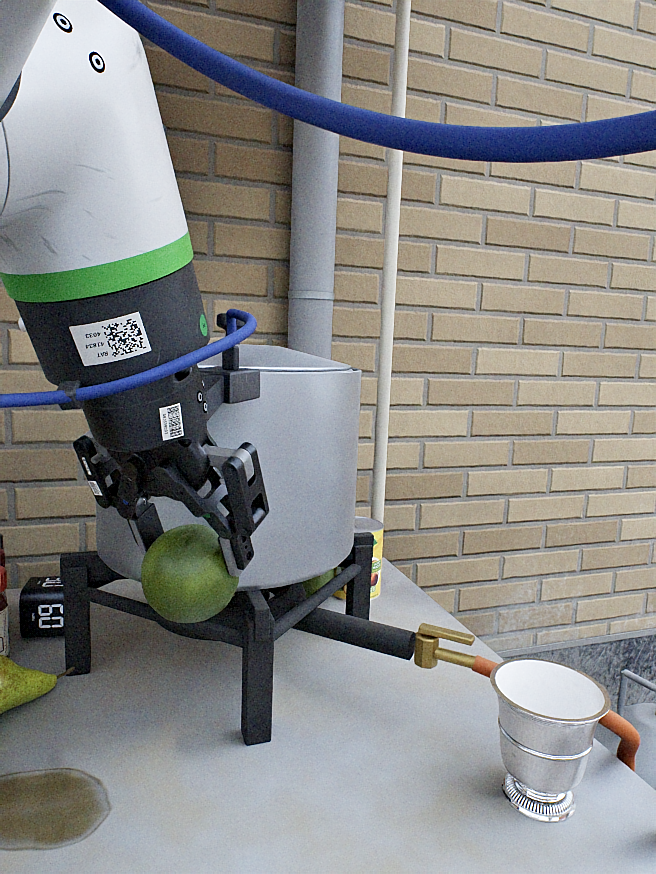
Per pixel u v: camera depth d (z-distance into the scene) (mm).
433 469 1311
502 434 1355
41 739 538
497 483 1371
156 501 541
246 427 528
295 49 1088
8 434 1033
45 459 1058
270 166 1105
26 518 1062
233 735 554
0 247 298
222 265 1104
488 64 1210
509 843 445
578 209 1329
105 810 461
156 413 357
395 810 472
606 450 1457
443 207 1226
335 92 1031
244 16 1052
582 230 1341
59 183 272
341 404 587
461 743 555
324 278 1069
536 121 1264
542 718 439
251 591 555
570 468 1431
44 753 520
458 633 575
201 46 163
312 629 633
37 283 300
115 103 277
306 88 1021
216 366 488
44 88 245
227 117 1068
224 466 375
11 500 1050
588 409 1421
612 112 1320
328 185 1046
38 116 245
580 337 1383
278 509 550
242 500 384
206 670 660
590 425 1430
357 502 1265
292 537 563
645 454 1499
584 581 1498
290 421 543
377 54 1136
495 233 1273
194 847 431
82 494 1086
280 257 1136
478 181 1242
